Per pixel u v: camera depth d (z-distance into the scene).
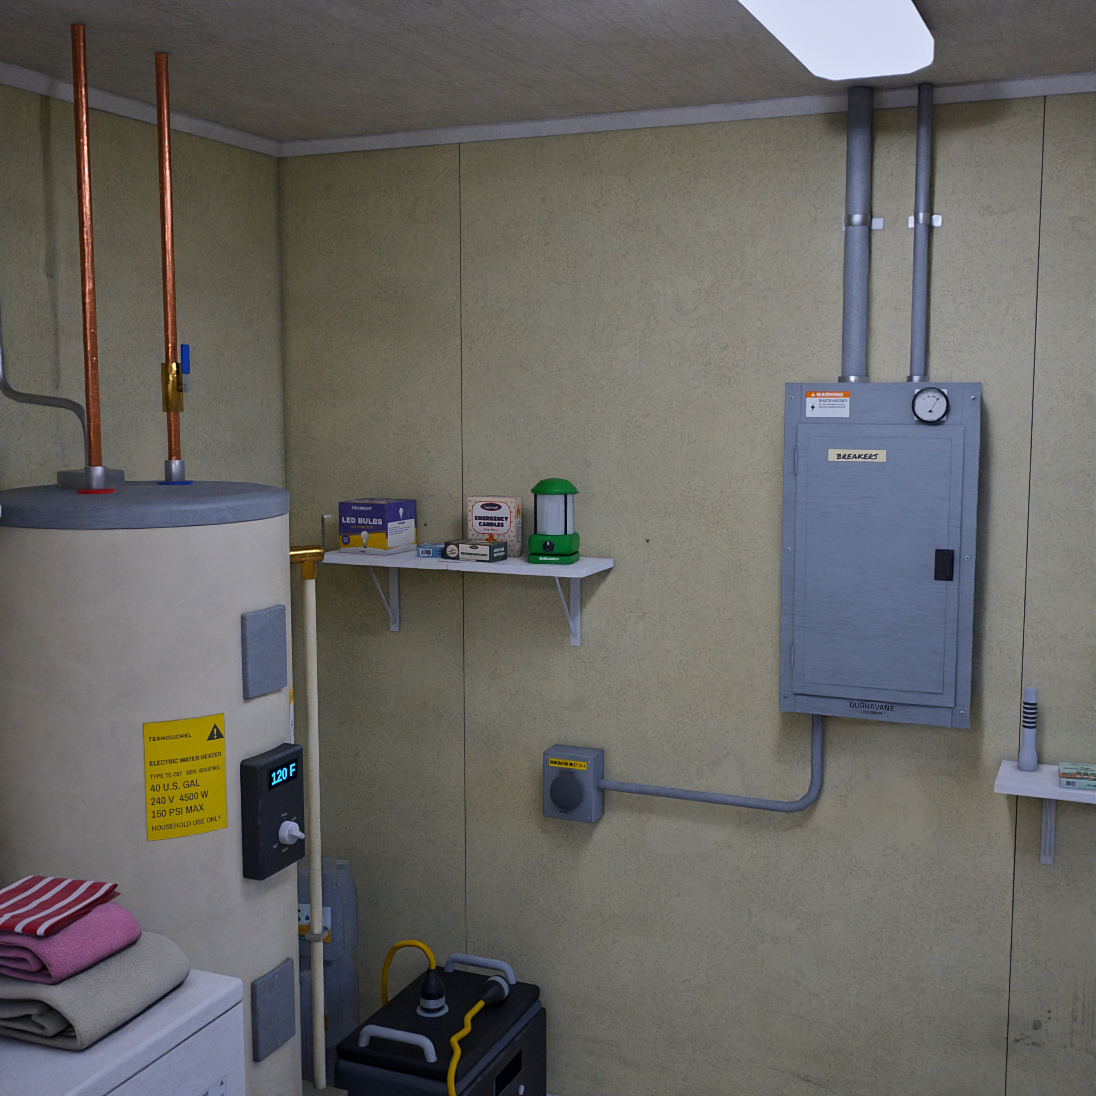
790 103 2.666
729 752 2.886
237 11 2.045
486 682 3.102
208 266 2.957
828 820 2.815
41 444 2.526
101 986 1.729
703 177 2.777
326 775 3.305
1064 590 2.583
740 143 2.739
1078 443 2.545
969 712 2.577
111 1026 1.699
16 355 2.459
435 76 2.477
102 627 2.066
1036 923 2.669
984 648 2.653
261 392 3.157
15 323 2.454
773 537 2.798
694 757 2.919
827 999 2.857
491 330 3.003
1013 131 2.533
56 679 2.083
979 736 2.675
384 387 3.127
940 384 2.535
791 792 2.840
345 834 3.301
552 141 2.899
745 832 2.890
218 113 2.811
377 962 3.304
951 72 2.450
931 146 2.594
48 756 2.103
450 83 2.535
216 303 2.988
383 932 3.287
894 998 2.799
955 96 2.554
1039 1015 2.685
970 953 2.727
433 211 3.029
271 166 3.154
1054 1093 2.690
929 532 2.566
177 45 2.249
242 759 2.193
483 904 3.167
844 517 2.627
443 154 3.005
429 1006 2.870
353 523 3.022
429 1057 2.675
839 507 2.629
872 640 2.630
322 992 2.548
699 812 2.927
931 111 2.538
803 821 2.837
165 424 2.848
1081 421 2.539
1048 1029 2.681
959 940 2.733
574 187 2.891
